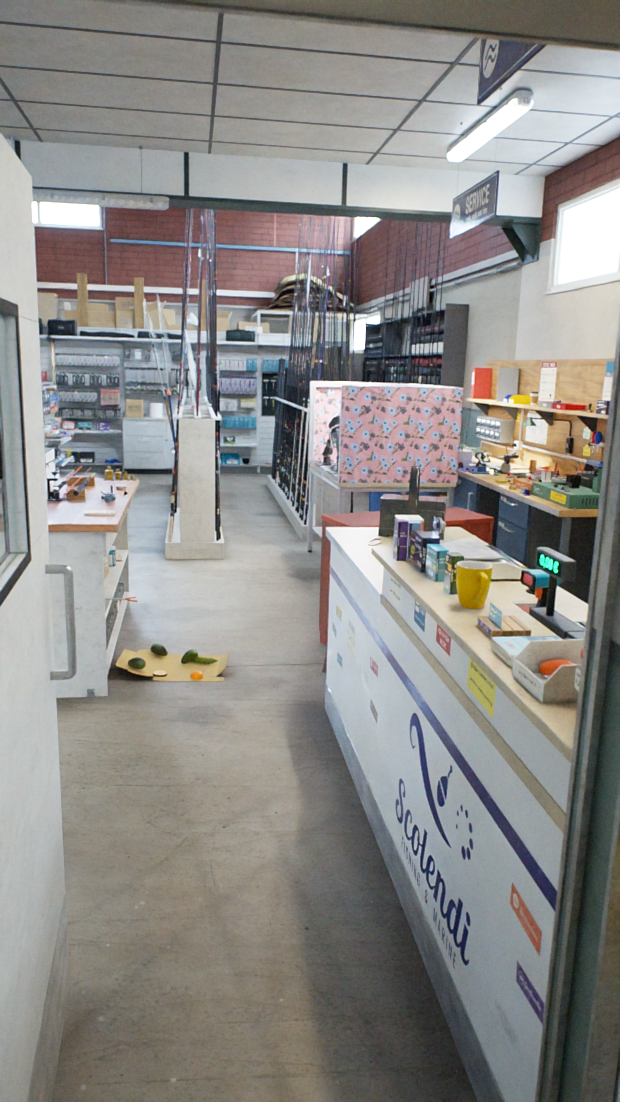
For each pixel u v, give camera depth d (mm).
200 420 6762
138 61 4195
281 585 6247
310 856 2789
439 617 1944
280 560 7056
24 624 1554
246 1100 1854
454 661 1965
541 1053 1306
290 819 3013
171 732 3698
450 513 4993
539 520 5137
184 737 3652
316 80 4396
